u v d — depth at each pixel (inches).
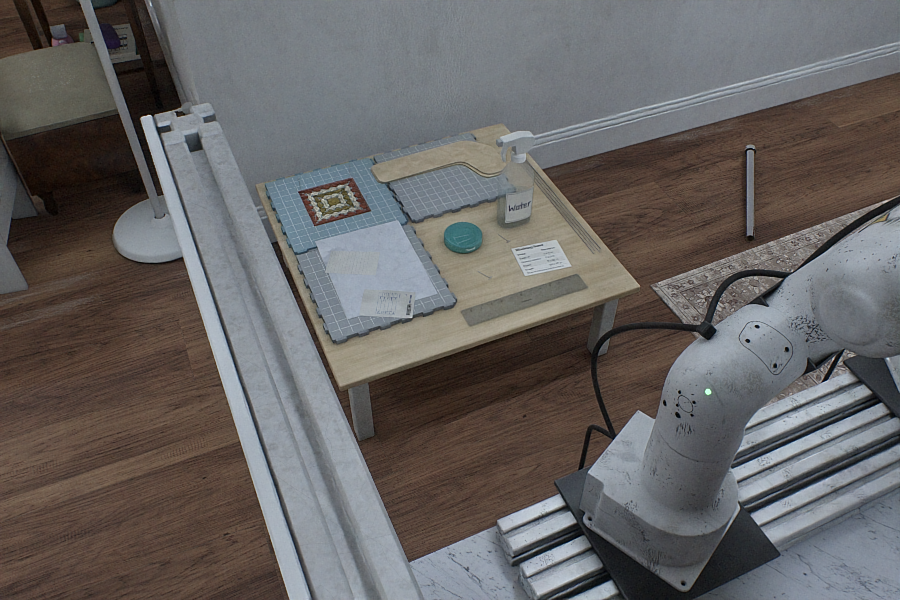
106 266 89.07
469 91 89.82
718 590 33.83
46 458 71.54
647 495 31.43
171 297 85.75
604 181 100.52
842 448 37.00
